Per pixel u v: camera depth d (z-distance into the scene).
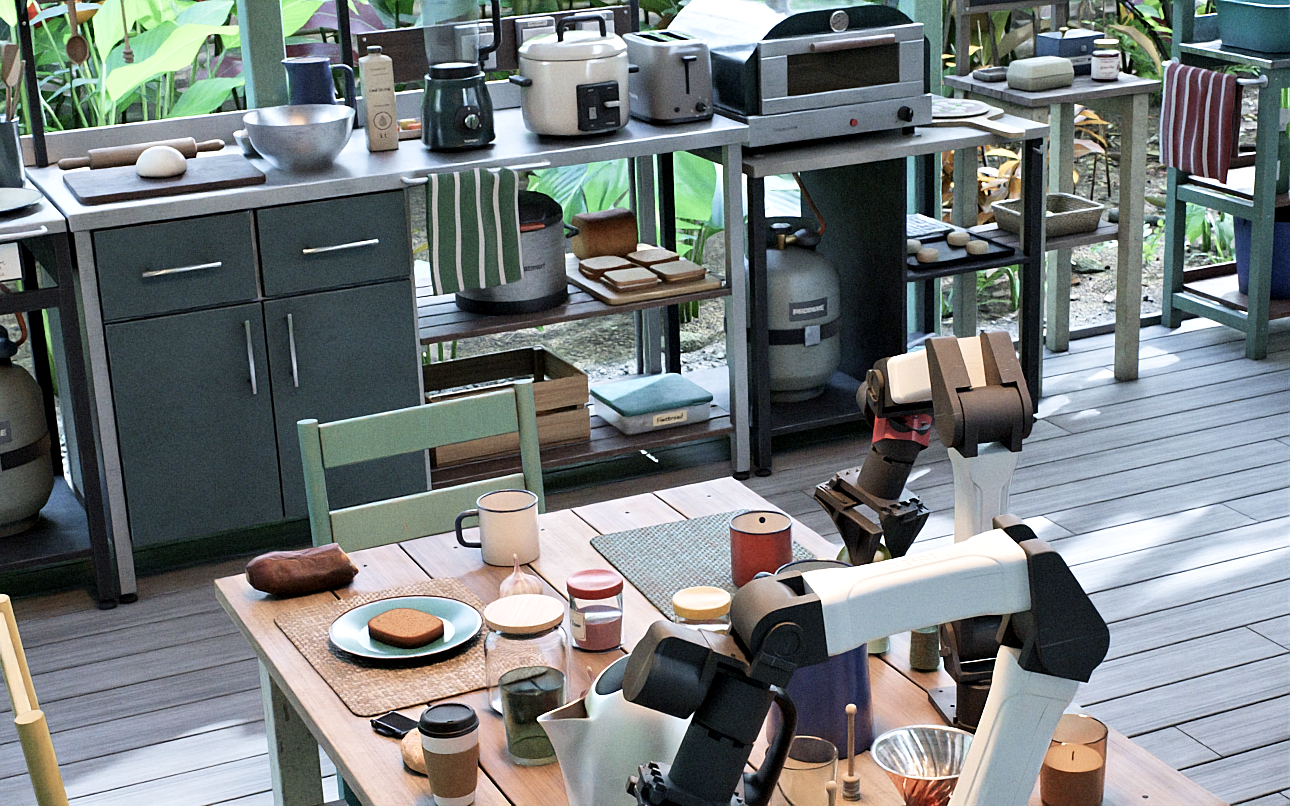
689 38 5.147
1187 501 5.112
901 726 2.467
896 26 5.234
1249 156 6.435
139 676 4.425
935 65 5.959
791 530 2.842
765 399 5.331
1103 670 4.265
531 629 2.479
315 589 2.905
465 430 3.408
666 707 1.763
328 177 4.710
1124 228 5.870
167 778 3.995
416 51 5.243
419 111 5.320
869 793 2.321
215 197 4.589
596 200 6.707
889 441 2.596
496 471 5.088
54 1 4.680
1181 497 5.138
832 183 5.658
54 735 4.185
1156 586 4.646
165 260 4.591
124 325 4.593
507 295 5.051
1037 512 5.085
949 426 2.311
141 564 5.008
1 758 4.101
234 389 4.736
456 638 2.717
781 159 5.172
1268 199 5.980
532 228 4.987
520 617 2.500
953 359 2.327
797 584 1.804
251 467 4.804
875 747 2.226
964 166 5.967
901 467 2.610
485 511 2.952
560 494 5.334
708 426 5.333
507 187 4.795
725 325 5.574
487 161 4.825
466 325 4.998
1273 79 5.869
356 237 4.755
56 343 5.040
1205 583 4.650
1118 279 5.935
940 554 1.802
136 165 4.707
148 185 4.622
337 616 2.822
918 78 5.293
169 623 4.676
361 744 2.480
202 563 5.000
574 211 6.934
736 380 5.287
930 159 5.945
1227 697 4.130
